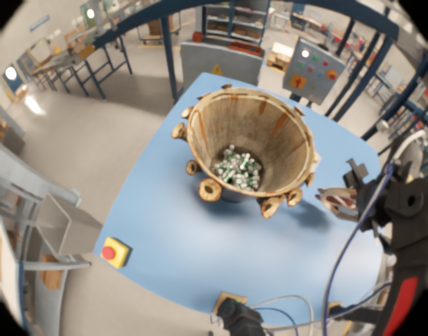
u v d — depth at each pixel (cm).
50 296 51.2
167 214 43.5
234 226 42.7
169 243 39.8
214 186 22.8
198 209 44.6
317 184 49.1
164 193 46.3
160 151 52.8
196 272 36.4
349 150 57.6
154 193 46.1
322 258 37.1
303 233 41.5
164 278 35.0
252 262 38.0
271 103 32.7
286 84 81.5
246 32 284.2
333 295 29.6
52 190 85.9
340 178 50.5
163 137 55.4
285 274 35.8
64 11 265.3
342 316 18.2
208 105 31.5
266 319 28.8
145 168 49.7
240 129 42.0
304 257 37.9
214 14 276.9
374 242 36.5
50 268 47.4
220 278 35.8
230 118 38.5
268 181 39.3
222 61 85.7
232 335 15.6
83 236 78.1
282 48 252.9
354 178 20.6
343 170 52.3
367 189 15.1
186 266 37.1
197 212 44.2
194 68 97.8
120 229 40.3
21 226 72.4
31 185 62.2
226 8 252.1
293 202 23.8
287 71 77.1
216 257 38.6
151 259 37.3
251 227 42.6
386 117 53.3
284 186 25.9
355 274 31.8
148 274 35.1
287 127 32.8
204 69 96.0
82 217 88.4
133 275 34.4
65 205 80.2
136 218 42.3
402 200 6.1
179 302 31.8
